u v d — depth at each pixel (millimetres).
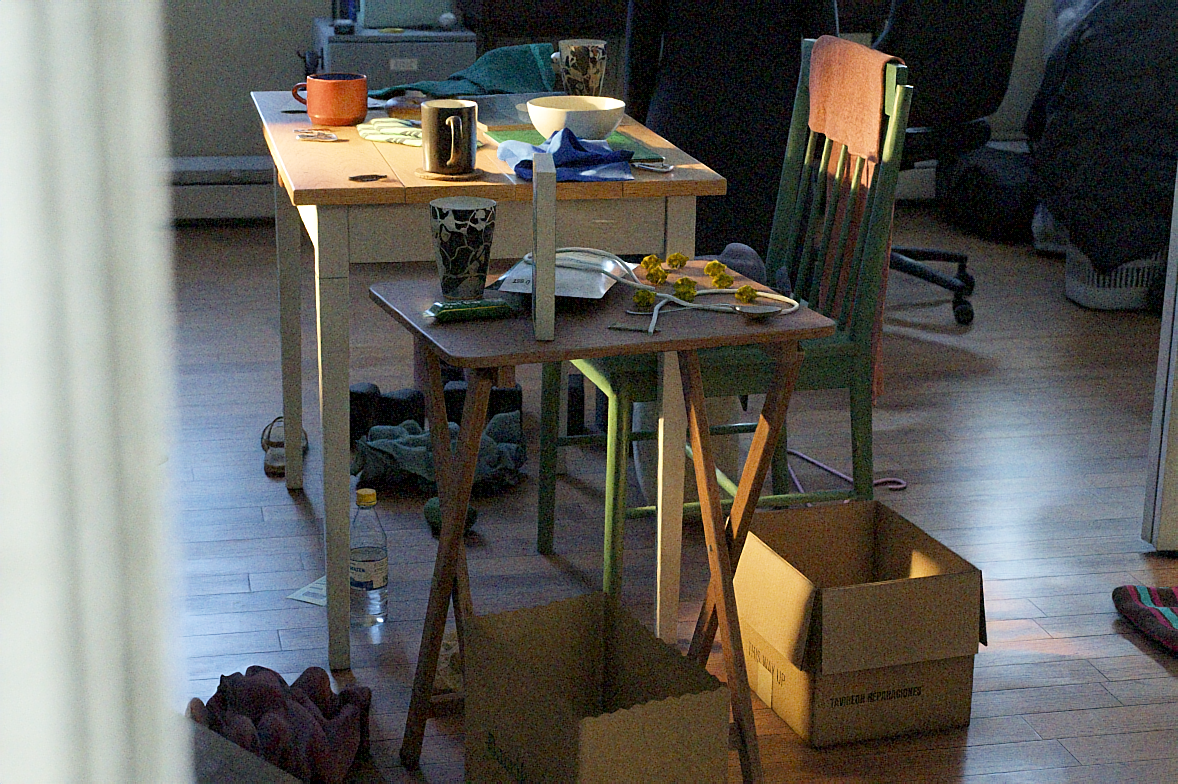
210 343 4840
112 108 331
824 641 2779
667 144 3209
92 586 303
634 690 2362
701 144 4615
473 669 2346
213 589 3358
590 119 3050
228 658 3094
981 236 6167
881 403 4451
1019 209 6038
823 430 4254
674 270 2711
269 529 3634
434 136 2877
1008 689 3032
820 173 3363
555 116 3051
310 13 6060
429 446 3880
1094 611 3330
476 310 2430
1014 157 6130
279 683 2807
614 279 2540
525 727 2233
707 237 4635
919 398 4493
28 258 272
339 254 2873
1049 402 4479
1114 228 5116
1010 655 3153
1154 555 3582
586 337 2369
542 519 3523
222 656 3101
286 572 3436
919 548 3007
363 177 2881
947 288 5133
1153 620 3217
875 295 3158
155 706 360
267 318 5077
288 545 3558
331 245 2867
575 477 3936
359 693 2771
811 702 2818
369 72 5566
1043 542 3634
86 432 297
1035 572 3493
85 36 327
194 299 5253
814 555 3110
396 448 3821
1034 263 5819
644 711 2135
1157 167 5069
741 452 4103
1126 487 3934
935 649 2840
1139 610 3248
